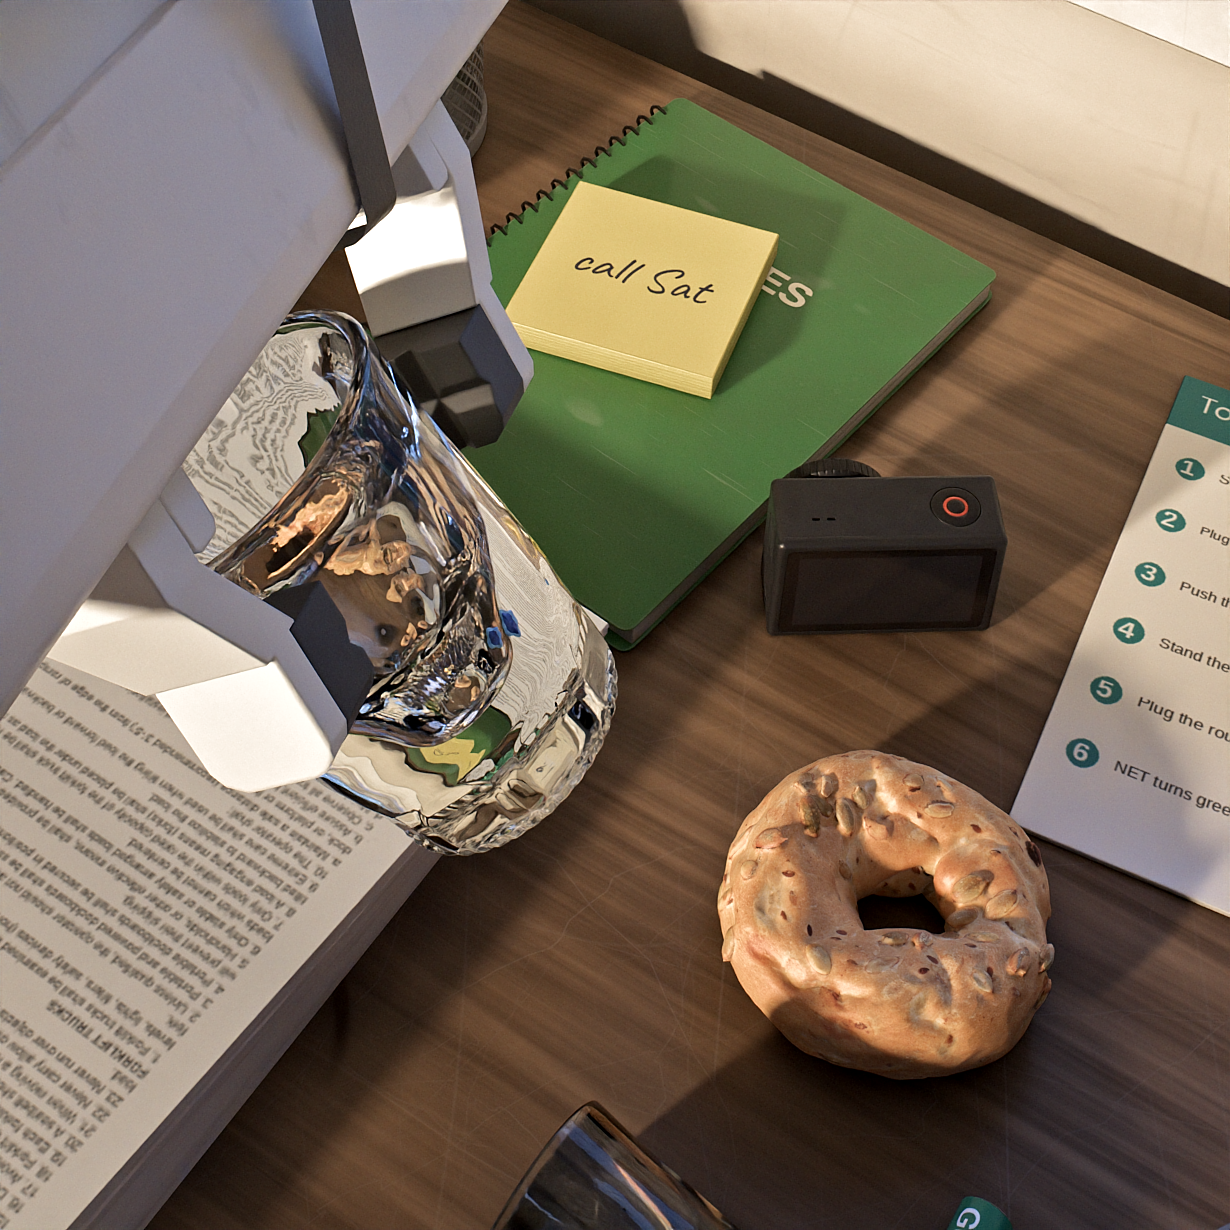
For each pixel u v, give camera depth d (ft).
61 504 0.782
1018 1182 2.001
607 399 2.595
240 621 0.891
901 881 2.163
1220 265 2.902
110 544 0.802
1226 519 2.580
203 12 0.939
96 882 2.029
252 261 0.917
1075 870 2.235
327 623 0.943
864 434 2.639
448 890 2.164
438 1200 1.949
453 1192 1.955
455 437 1.127
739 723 2.329
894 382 2.681
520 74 3.078
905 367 2.689
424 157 1.106
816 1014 2.018
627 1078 2.041
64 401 0.799
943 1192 1.989
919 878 2.166
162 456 0.838
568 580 2.398
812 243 2.818
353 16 1.005
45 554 0.769
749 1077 2.051
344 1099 2.007
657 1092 2.034
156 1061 1.913
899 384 2.695
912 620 2.415
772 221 2.842
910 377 2.708
